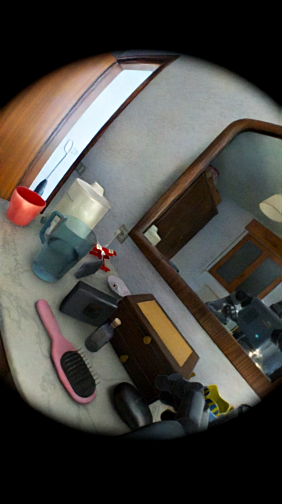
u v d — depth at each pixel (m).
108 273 0.724
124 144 1.025
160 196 0.797
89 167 1.154
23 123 1.453
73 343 0.359
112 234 0.894
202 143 0.749
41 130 1.600
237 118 0.687
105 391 0.318
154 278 0.714
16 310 0.318
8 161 1.607
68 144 1.844
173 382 0.149
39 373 0.259
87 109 1.818
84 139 2.046
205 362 0.543
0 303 0.305
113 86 1.775
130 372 0.389
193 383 0.137
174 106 0.896
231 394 0.474
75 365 0.299
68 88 1.455
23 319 0.315
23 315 0.322
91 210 0.581
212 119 0.751
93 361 0.358
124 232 0.844
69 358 0.290
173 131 0.853
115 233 0.872
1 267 0.364
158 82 1.029
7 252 0.409
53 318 0.352
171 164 0.809
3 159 1.563
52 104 1.485
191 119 0.813
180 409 0.105
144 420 0.274
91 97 1.641
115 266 0.833
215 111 0.753
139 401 0.299
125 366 0.397
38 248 0.516
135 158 0.944
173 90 0.935
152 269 0.728
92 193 0.569
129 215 0.866
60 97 1.478
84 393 0.267
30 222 0.585
